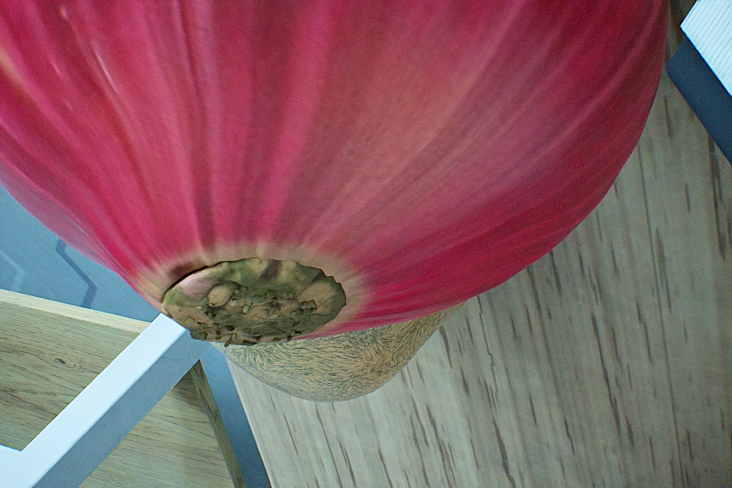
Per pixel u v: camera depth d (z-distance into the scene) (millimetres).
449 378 247
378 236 123
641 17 124
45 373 1595
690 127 188
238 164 116
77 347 1523
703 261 201
